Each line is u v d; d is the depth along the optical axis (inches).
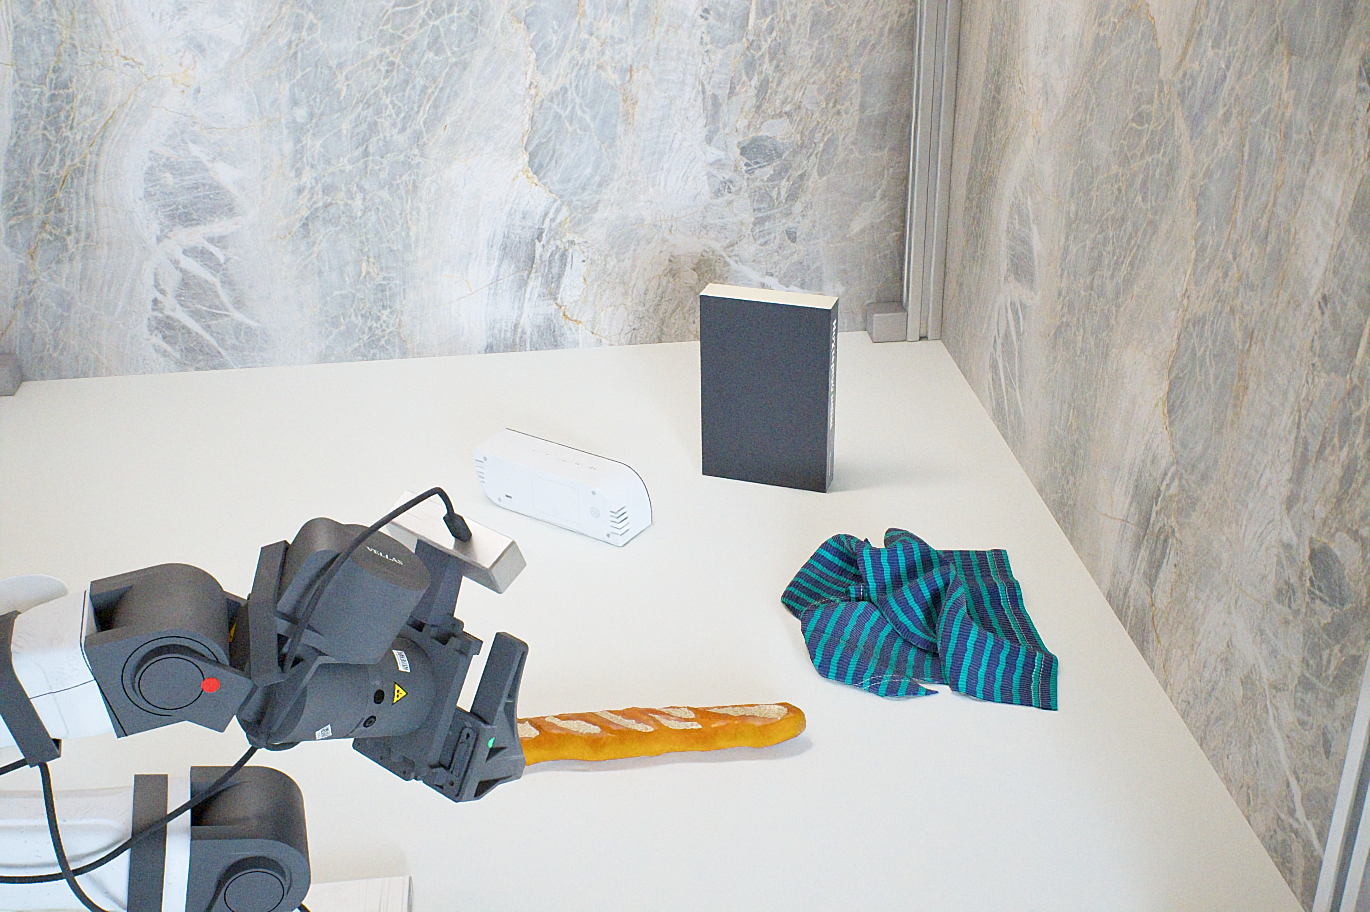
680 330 72.11
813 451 58.87
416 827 43.37
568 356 71.18
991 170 62.48
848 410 65.78
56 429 65.59
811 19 66.26
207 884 34.18
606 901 40.71
